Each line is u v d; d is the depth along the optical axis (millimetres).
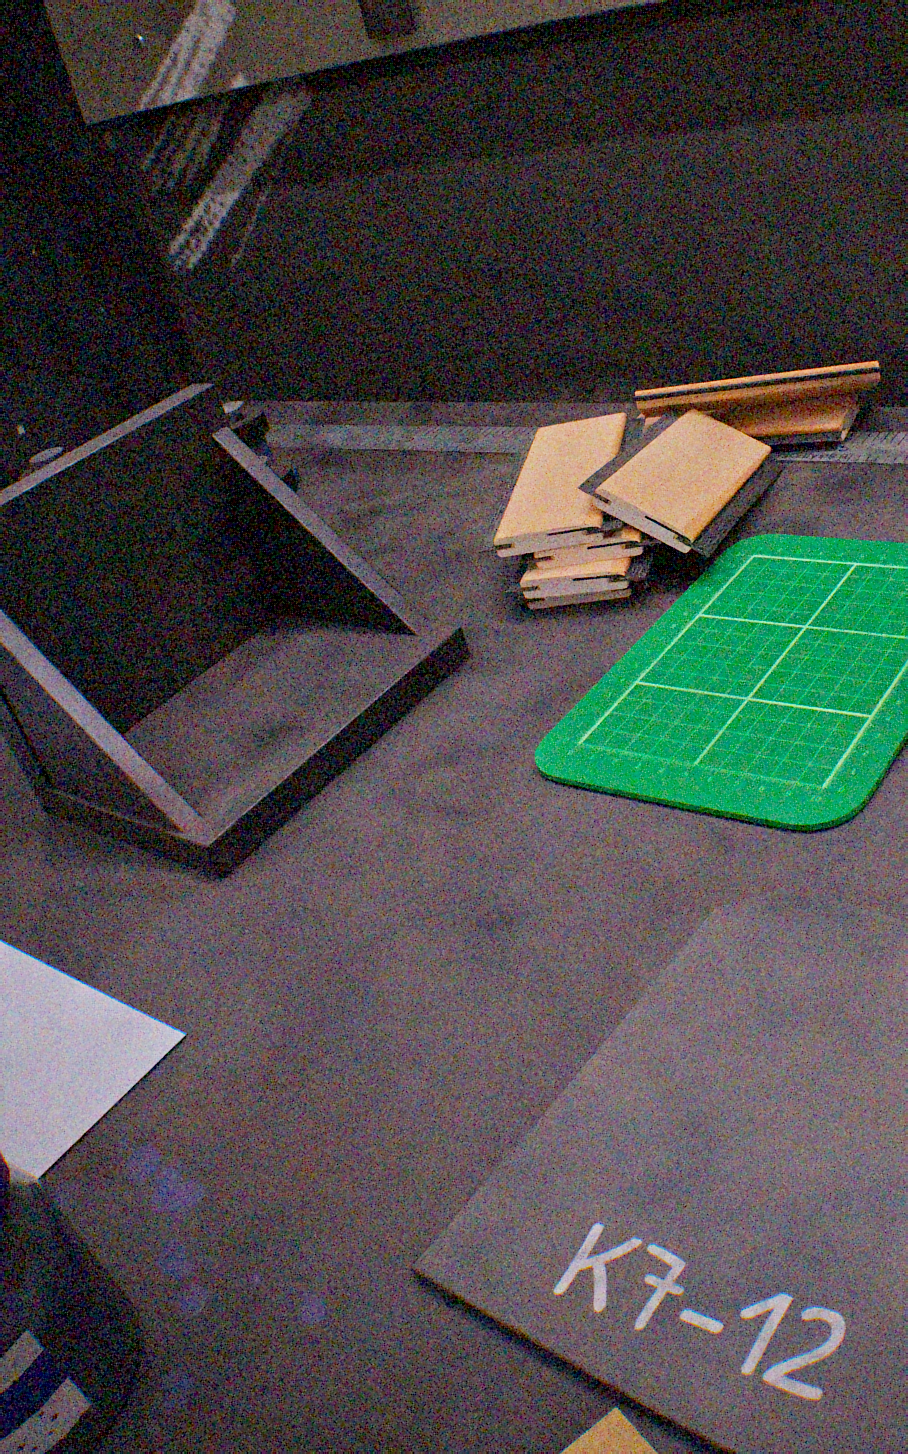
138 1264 311
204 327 1085
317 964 407
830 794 426
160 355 1309
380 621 569
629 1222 293
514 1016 370
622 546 574
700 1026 344
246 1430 264
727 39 725
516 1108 338
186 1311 295
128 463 534
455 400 971
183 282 1074
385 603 562
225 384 1107
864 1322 257
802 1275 271
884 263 744
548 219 850
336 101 893
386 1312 288
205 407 566
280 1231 314
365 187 918
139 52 905
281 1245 310
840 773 434
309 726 511
